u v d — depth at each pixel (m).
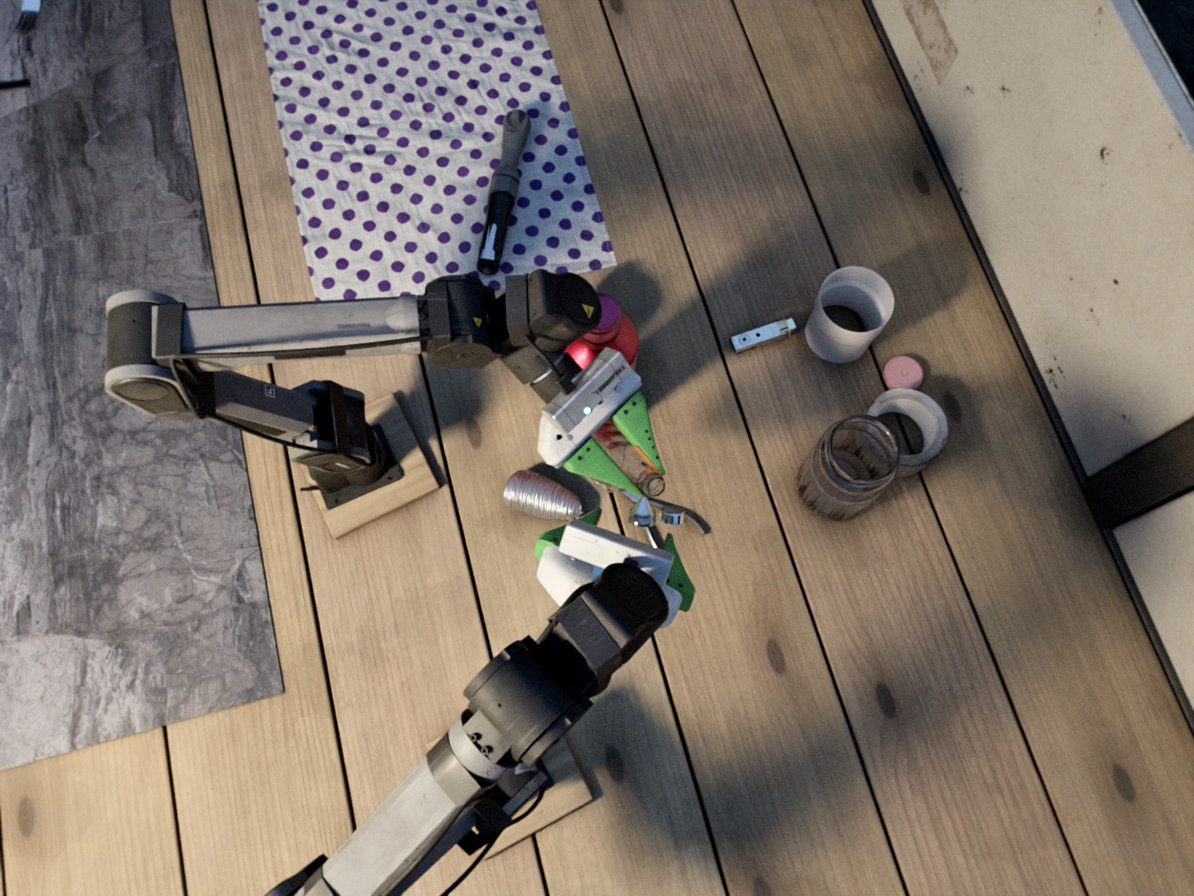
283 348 0.857
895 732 1.148
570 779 1.117
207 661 1.168
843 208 1.377
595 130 1.415
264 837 1.108
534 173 1.390
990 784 1.130
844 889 1.094
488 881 1.095
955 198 1.382
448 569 1.208
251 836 1.109
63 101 1.423
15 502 1.229
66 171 1.385
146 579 1.199
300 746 1.140
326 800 1.121
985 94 1.251
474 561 1.212
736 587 1.202
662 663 1.176
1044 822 1.117
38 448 1.252
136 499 1.231
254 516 1.227
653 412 1.276
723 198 1.379
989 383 1.292
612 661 0.699
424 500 1.236
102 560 1.206
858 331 1.314
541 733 0.668
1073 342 1.200
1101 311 1.132
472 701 0.685
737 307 1.325
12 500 1.230
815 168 1.397
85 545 1.212
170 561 1.206
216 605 1.189
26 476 1.240
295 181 1.384
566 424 0.905
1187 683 1.150
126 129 1.408
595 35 1.469
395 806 0.705
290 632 1.182
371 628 1.185
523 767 0.983
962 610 1.195
